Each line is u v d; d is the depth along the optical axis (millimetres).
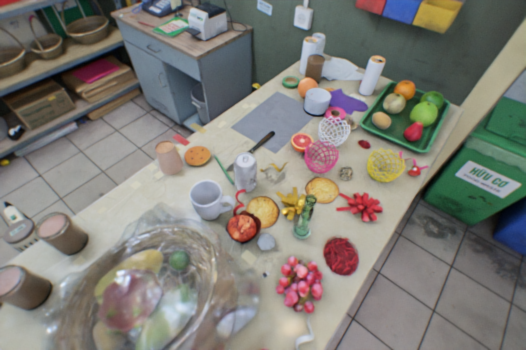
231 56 1654
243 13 1646
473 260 1549
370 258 706
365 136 988
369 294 1428
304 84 1063
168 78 1825
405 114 1062
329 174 877
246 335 595
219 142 959
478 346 1289
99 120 2241
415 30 1124
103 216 772
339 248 701
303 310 628
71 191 1804
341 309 630
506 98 1465
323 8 1315
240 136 979
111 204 796
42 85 2012
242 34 1614
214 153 927
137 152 2027
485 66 1047
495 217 1724
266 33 1625
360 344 1288
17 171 1901
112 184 1843
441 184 1616
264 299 641
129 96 2394
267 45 1675
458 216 1688
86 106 2148
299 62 1296
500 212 1747
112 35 2107
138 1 2053
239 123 1021
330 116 943
